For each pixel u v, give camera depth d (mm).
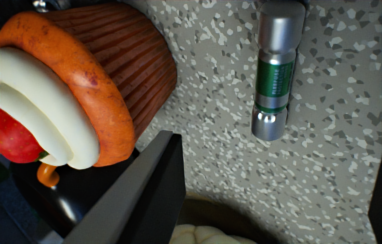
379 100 108
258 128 130
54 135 126
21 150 129
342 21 100
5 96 122
